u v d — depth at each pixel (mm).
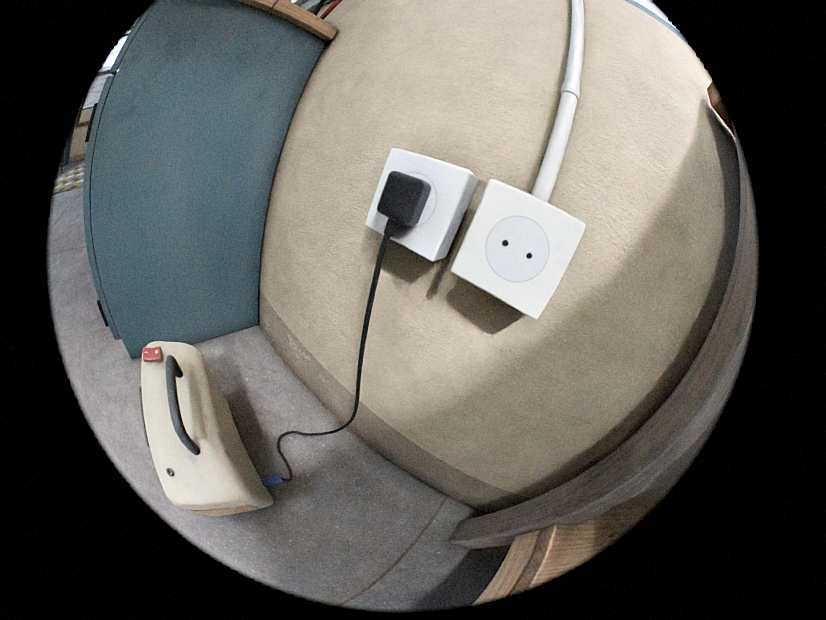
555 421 163
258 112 280
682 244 83
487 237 162
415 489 254
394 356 268
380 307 270
